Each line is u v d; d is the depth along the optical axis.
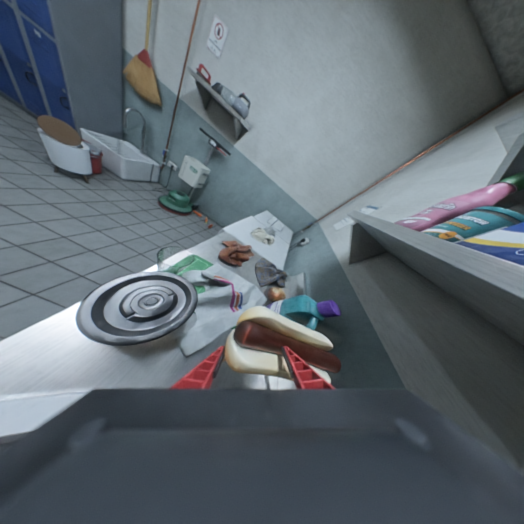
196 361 0.318
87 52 1.100
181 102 1.337
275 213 1.868
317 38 0.929
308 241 1.289
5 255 0.739
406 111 1.035
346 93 1.050
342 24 0.875
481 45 0.811
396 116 1.063
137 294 0.234
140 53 1.155
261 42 0.995
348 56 0.944
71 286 0.811
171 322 0.240
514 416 0.174
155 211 1.610
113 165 1.525
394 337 0.316
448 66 0.878
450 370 0.232
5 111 1.289
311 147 1.314
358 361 0.325
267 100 1.181
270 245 1.089
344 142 1.233
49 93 1.236
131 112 1.502
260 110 1.233
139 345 0.279
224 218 2.146
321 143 1.277
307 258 1.012
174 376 0.280
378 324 0.359
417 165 1.016
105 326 0.192
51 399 0.187
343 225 1.050
